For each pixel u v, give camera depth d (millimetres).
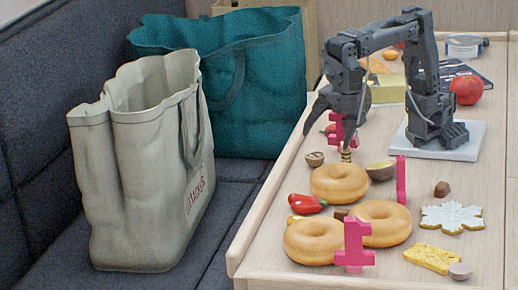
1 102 1742
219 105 2108
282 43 2030
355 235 1172
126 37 2280
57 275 1733
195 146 1849
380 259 1226
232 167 2138
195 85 1787
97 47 2123
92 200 1675
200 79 1821
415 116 1478
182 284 1672
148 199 1655
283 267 1224
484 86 1776
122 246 1702
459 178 1432
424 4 2555
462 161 1488
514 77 1831
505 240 1249
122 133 1608
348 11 2620
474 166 1468
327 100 1345
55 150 1936
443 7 2545
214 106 2114
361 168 1403
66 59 1979
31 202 1843
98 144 1626
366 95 1647
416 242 1260
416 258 1204
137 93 1992
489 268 1186
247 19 2227
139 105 2005
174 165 1701
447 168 1468
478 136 1541
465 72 1844
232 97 2089
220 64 2071
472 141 1523
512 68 1881
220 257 1754
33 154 1849
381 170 1412
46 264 1781
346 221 1165
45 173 1895
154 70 1982
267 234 1311
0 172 1729
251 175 2105
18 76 1789
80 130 1625
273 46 2033
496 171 1446
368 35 1324
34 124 1846
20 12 1938
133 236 1690
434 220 1298
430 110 1456
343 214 1322
